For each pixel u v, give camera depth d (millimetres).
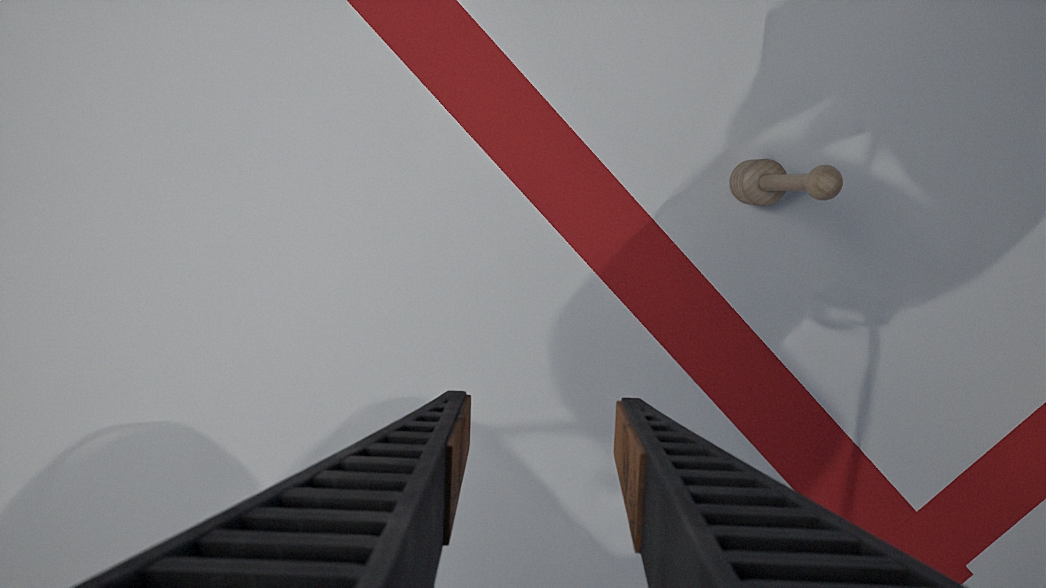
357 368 425
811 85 408
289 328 423
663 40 406
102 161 413
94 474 432
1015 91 409
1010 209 415
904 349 424
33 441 430
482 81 408
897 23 405
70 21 405
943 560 437
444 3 404
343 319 422
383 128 411
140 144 412
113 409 428
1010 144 412
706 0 404
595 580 439
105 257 418
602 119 410
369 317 422
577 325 422
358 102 409
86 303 421
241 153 412
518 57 407
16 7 404
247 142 412
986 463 431
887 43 406
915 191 414
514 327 423
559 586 439
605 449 430
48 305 421
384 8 404
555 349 424
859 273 419
